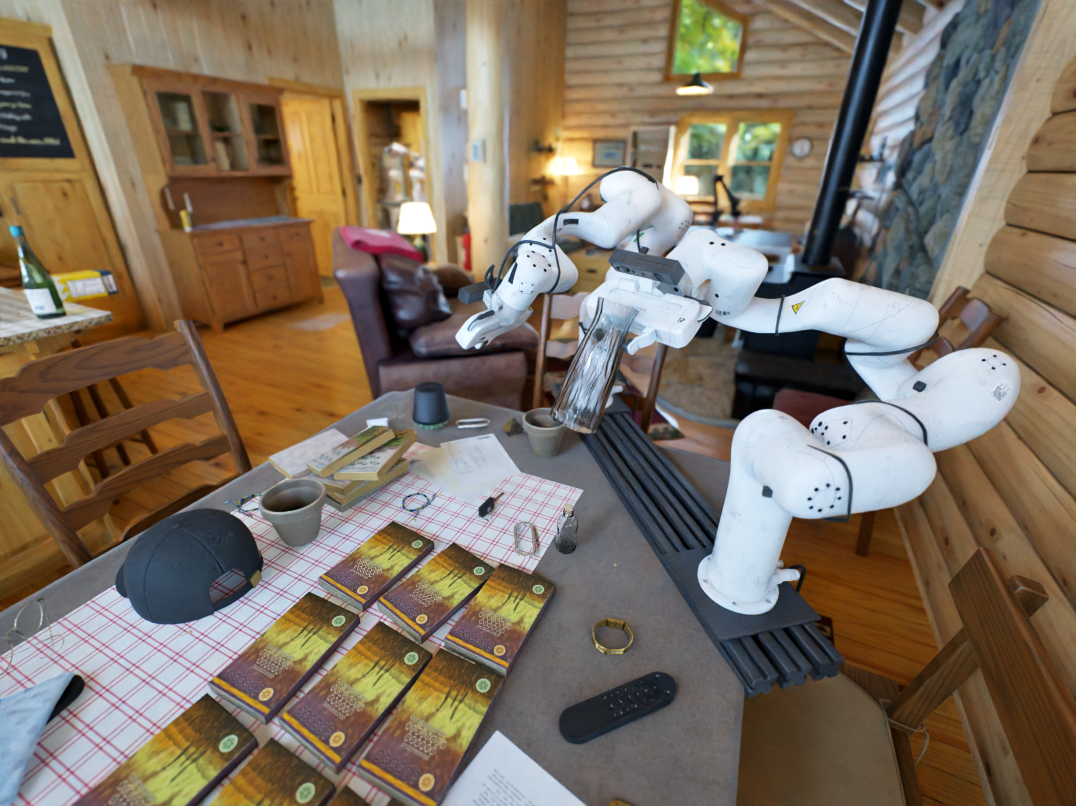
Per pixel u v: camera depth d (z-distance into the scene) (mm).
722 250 781
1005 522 1425
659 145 7217
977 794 1249
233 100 4170
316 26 5001
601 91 7455
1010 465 1445
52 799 561
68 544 1029
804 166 6772
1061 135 1562
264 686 666
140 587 746
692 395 3265
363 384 3432
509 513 1034
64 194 3652
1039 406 1374
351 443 1081
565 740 631
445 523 1001
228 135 4171
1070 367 1277
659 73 7048
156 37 3803
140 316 4268
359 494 1041
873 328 741
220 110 4273
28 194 3477
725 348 4129
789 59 6395
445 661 703
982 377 654
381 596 830
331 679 677
